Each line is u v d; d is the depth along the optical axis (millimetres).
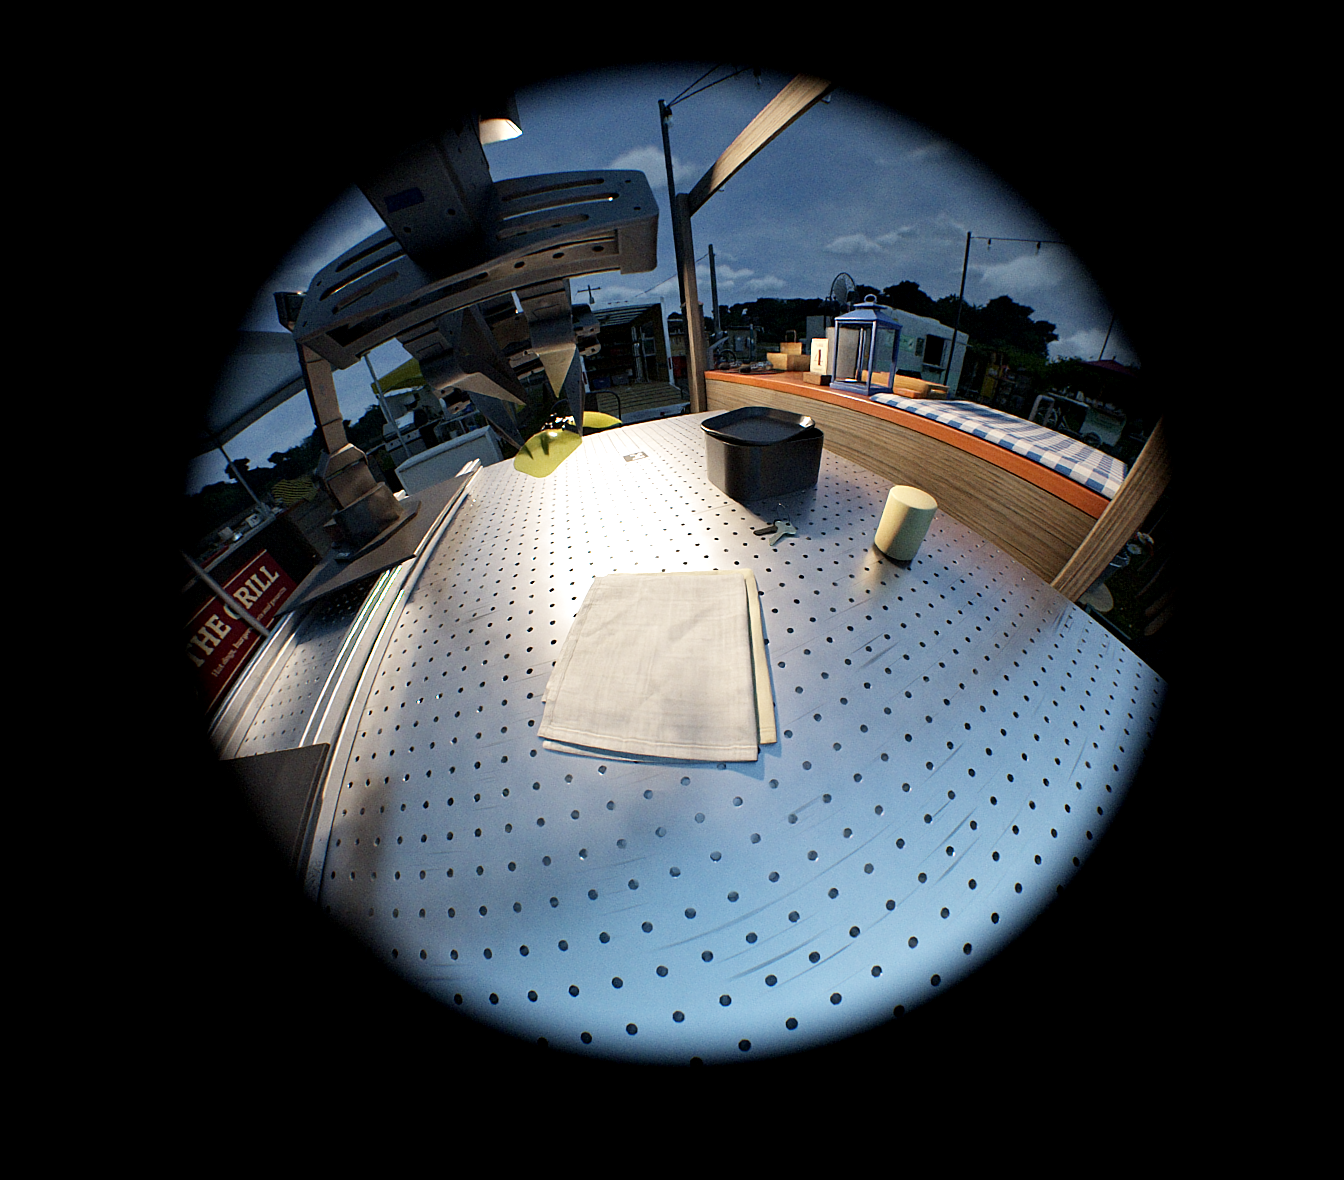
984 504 356
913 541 261
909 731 155
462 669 233
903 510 251
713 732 176
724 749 167
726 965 73
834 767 150
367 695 200
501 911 90
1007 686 154
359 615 243
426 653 247
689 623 247
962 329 39009
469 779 154
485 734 183
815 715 183
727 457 391
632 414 4673
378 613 254
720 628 238
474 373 104
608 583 295
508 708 201
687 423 812
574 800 149
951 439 378
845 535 333
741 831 130
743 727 171
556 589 309
